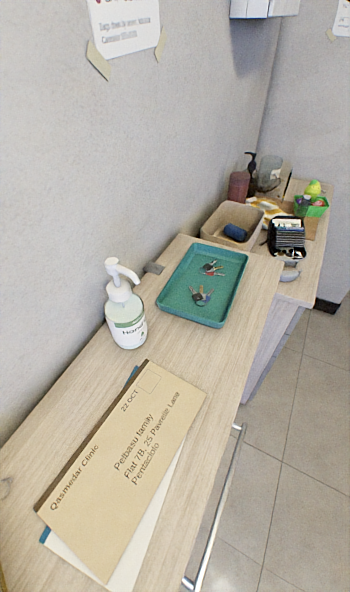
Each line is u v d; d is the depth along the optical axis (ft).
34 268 0.991
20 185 0.834
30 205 0.889
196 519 0.918
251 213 2.755
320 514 3.291
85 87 0.930
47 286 1.081
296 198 3.136
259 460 3.707
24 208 0.873
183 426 1.111
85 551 0.860
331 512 3.301
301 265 2.535
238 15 1.715
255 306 1.571
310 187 2.965
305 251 2.649
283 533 3.183
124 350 1.393
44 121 0.836
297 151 3.763
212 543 1.042
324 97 3.239
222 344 1.399
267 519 3.276
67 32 0.807
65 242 1.090
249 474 3.599
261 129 3.784
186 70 1.491
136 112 1.222
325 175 3.804
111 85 1.034
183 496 0.962
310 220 3.049
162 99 1.374
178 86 1.471
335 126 3.379
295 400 4.259
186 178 1.990
